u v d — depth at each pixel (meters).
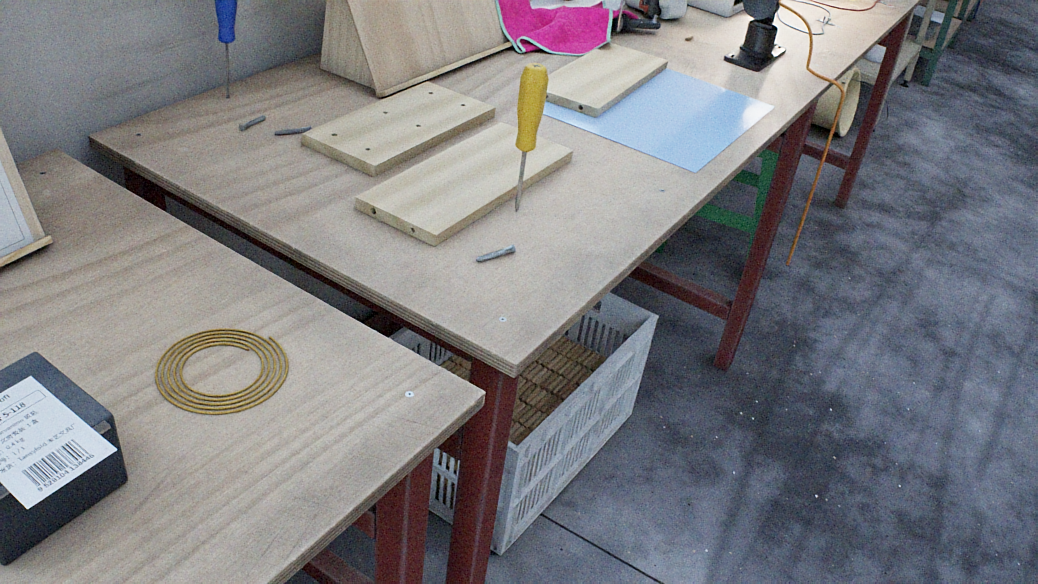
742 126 1.377
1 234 0.853
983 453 1.990
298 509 0.657
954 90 4.299
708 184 1.192
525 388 1.801
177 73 1.223
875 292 2.538
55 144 1.094
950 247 2.840
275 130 1.176
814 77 1.638
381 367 0.804
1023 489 1.897
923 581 1.651
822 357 2.240
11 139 1.032
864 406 2.092
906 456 1.956
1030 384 2.244
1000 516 1.819
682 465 1.862
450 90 1.314
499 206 1.072
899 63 3.733
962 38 5.258
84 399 0.618
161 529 0.622
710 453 1.902
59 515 0.600
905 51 3.916
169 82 1.218
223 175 1.060
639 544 1.671
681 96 1.450
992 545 1.744
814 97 1.549
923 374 2.228
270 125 1.187
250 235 0.987
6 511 0.553
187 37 1.210
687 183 1.186
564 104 1.345
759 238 1.932
